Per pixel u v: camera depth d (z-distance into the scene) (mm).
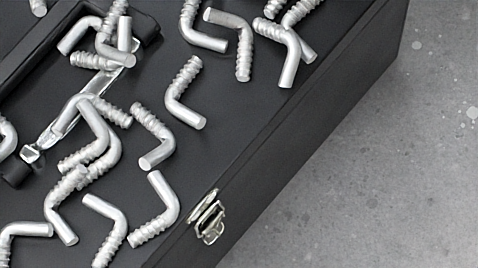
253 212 1064
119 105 888
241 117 887
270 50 897
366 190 1107
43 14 881
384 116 1120
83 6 889
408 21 1138
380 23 972
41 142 875
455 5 1142
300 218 1101
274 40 886
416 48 1133
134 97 890
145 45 890
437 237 1099
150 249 868
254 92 891
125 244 869
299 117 959
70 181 856
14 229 858
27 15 901
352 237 1098
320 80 932
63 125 863
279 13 903
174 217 863
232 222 1019
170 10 903
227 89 891
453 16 1140
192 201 875
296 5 895
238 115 888
